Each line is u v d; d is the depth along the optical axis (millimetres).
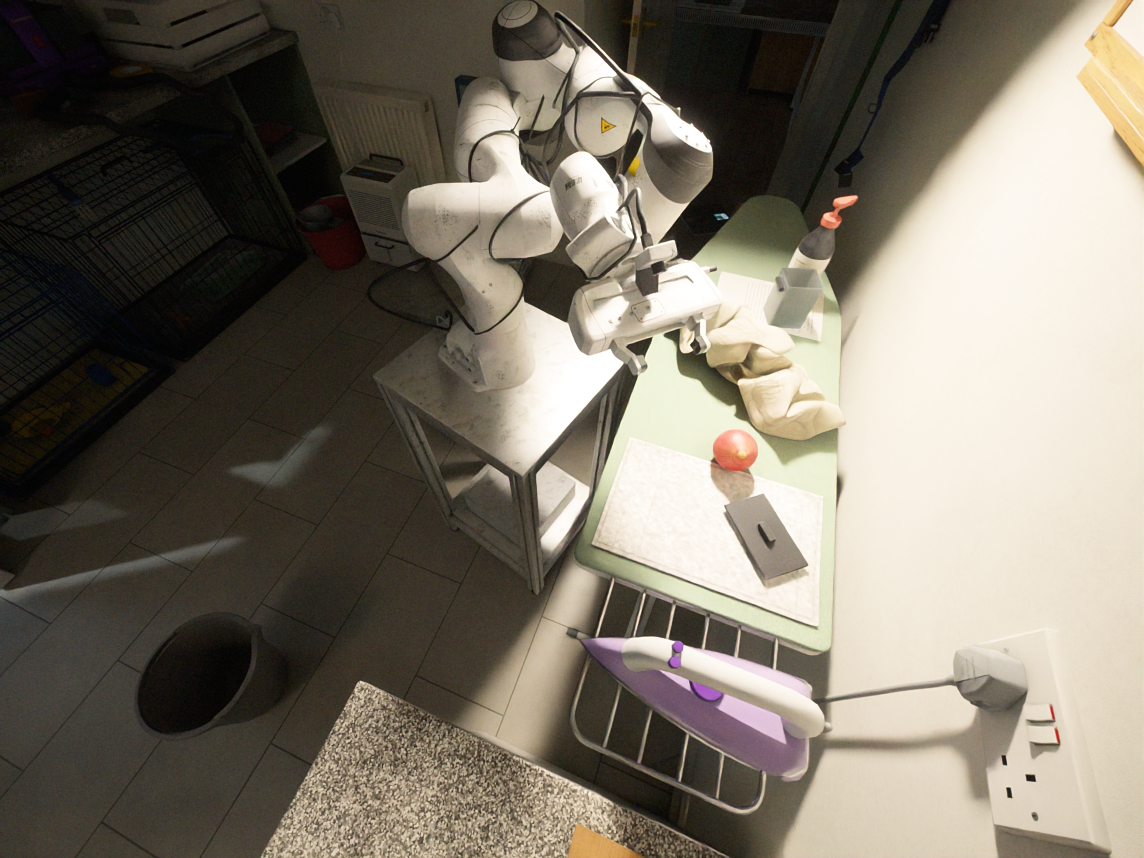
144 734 1305
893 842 465
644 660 506
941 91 954
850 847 524
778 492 749
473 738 550
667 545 696
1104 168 468
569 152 2107
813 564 679
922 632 517
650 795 1228
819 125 2492
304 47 2175
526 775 529
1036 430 449
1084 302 441
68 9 1849
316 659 1417
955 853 395
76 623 1477
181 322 2203
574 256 535
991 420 514
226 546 1627
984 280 607
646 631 1466
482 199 669
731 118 3731
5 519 1678
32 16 1581
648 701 572
